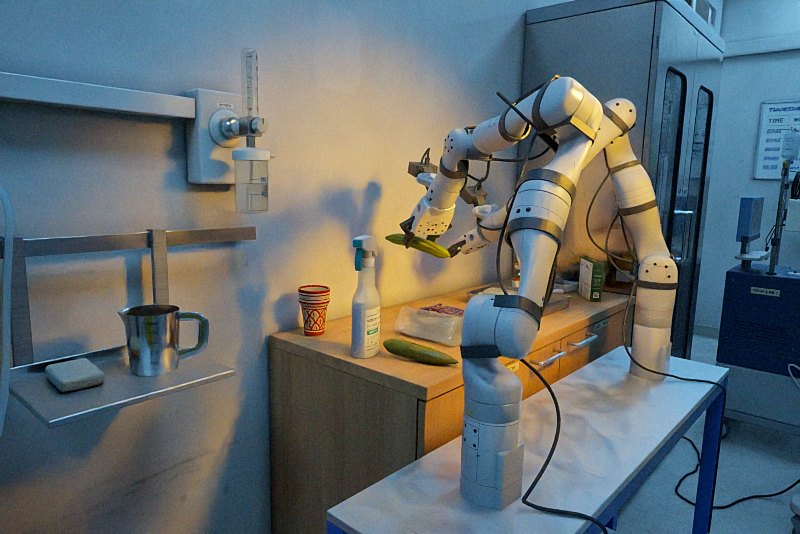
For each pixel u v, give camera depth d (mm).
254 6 1218
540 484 925
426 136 1731
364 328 1167
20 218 930
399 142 1637
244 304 1291
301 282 1415
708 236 4606
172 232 1090
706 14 2352
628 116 1381
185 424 1212
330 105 1418
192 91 1093
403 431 1075
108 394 853
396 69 1590
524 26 2102
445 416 1087
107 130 1018
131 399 840
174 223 1138
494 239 1556
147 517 1170
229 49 1185
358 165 1520
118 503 1118
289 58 1305
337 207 1479
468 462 864
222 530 1320
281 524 1396
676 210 2186
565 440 1086
